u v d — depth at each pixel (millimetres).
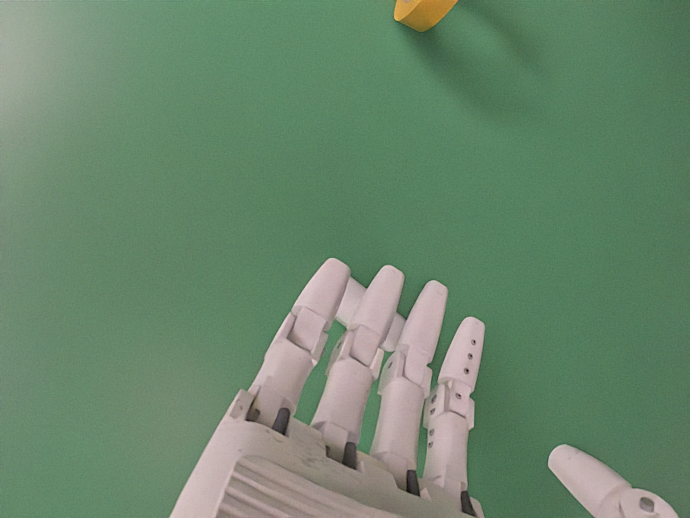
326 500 66
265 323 243
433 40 281
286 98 248
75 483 201
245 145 240
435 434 125
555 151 316
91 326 211
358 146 262
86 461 205
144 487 216
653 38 384
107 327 214
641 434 364
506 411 297
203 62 232
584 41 339
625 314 346
